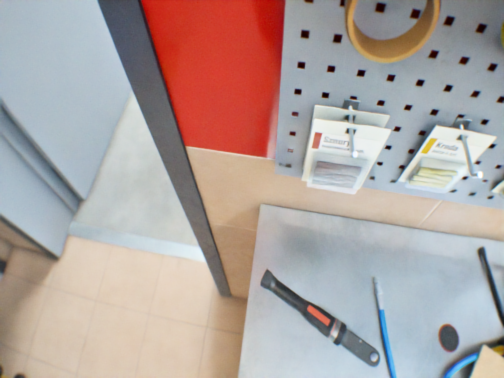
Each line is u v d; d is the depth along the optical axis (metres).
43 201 1.425
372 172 0.509
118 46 0.398
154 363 1.369
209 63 0.409
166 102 0.471
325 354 0.562
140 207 1.702
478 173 0.338
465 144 0.373
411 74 0.348
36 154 1.349
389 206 0.612
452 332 0.566
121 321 1.448
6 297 1.488
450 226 0.632
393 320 0.583
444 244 0.645
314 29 0.328
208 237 0.899
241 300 1.484
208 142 0.548
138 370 1.356
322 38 0.335
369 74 0.360
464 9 0.275
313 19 0.319
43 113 1.310
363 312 0.592
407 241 0.650
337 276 0.623
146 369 1.358
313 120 0.416
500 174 0.450
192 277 1.535
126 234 1.633
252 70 0.406
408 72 0.347
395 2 0.287
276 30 0.354
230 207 0.738
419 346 0.561
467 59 0.332
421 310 0.589
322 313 0.560
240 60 0.397
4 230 1.386
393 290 0.608
